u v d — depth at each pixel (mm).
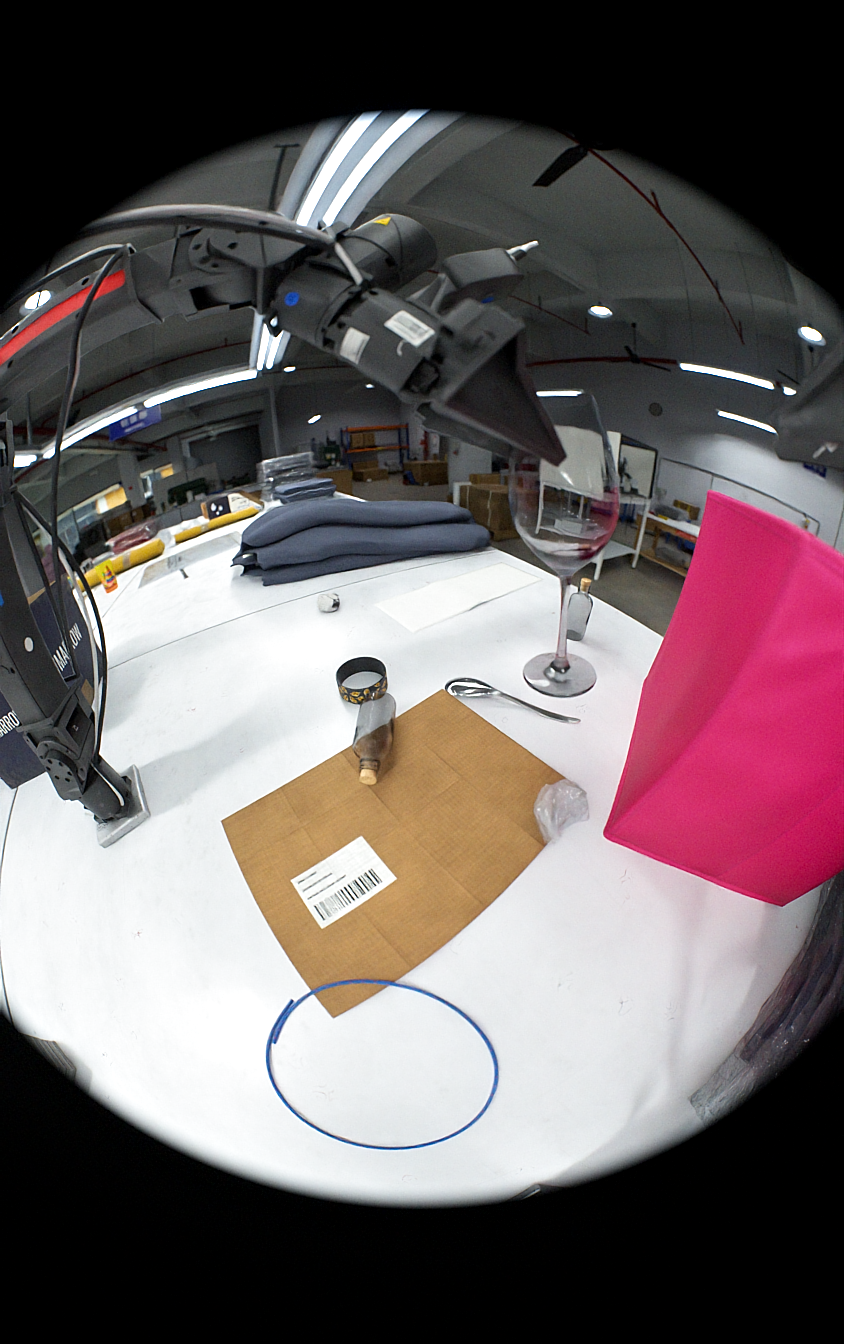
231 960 143
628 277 1304
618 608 2405
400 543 718
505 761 304
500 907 194
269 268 62
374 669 423
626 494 2371
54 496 87
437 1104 57
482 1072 80
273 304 89
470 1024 117
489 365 110
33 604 228
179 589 746
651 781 179
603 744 314
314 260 70
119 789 220
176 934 146
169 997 93
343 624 530
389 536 729
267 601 622
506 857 225
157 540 1134
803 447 50
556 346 4721
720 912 134
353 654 461
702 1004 70
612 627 506
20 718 112
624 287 1481
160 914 156
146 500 9575
